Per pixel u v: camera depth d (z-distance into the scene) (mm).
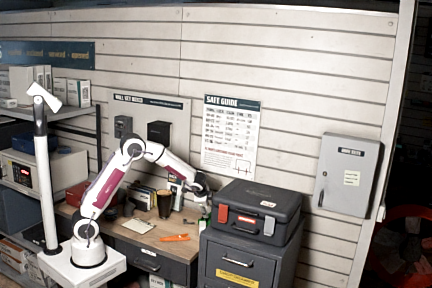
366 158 1507
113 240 1783
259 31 1656
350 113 1568
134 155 1390
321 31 1535
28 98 2076
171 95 1960
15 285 2436
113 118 2141
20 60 2430
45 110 1958
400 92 1453
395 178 3860
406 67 1454
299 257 1849
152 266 1695
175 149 1996
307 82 1619
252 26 1664
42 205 1423
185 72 1877
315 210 1749
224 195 1538
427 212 2492
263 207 1453
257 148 1805
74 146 2234
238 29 1697
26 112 1884
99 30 2059
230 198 1515
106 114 2185
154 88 1985
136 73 2027
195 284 1685
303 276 1865
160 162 1464
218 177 1943
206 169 1956
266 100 1725
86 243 1407
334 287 1813
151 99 1986
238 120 1806
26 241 2189
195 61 1837
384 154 1544
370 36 1451
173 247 1648
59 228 1957
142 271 2140
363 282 2815
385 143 1531
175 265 1627
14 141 2057
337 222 1714
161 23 1868
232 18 1696
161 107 1970
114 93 2092
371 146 1486
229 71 1770
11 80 2070
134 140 1378
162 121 1977
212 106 1850
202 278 1587
